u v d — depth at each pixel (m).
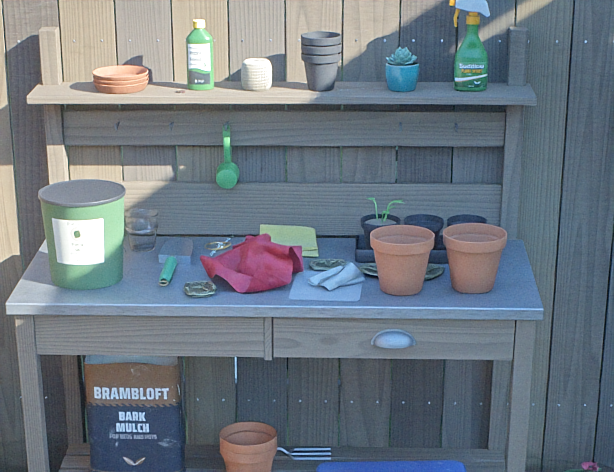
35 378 3.610
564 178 3.888
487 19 3.728
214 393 4.212
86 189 3.585
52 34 3.747
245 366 4.171
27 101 3.698
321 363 4.153
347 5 3.736
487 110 3.826
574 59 3.756
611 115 3.810
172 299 3.517
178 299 3.517
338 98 3.647
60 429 4.290
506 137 3.787
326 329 3.512
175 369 3.845
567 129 3.833
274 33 3.777
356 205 3.903
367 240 3.752
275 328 3.519
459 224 3.571
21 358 3.590
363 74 3.807
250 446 3.836
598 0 3.690
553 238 3.959
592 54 3.748
